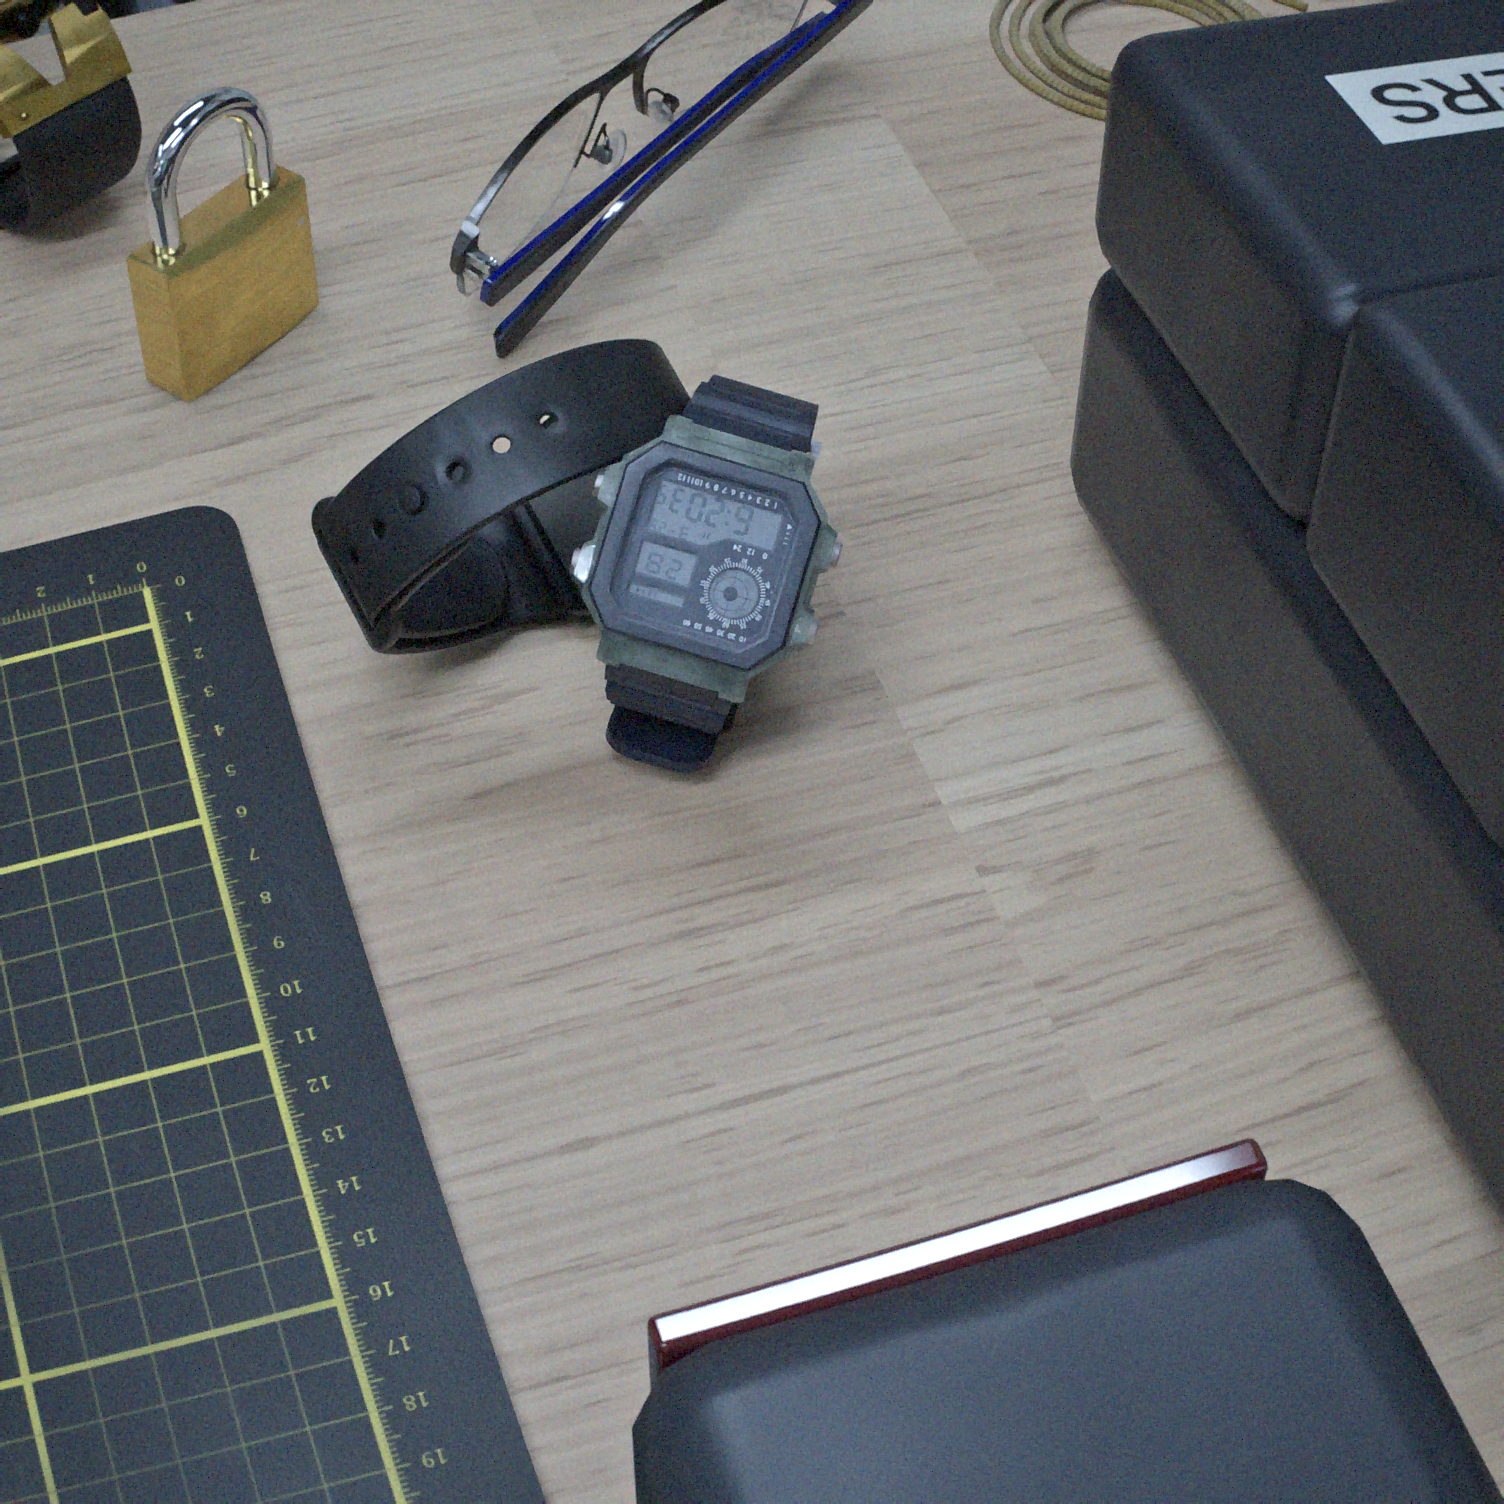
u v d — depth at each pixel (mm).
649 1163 417
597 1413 387
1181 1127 422
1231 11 633
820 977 441
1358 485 386
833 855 458
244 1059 425
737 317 552
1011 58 619
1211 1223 218
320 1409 384
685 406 450
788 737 475
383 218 574
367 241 568
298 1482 375
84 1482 374
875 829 462
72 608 491
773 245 568
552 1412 387
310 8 632
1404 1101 425
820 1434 204
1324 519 400
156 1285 396
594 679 484
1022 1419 205
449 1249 402
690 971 441
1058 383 540
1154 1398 207
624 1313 399
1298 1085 428
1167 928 448
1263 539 426
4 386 537
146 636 486
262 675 480
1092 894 453
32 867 450
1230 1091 427
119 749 468
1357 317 376
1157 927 449
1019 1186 415
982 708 481
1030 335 550
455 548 434
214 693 477
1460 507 358
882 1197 413
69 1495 372
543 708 479
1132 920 450
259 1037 428
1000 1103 425
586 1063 429
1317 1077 429
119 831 455
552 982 439
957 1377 208
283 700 476
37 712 473
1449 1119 408
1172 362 450
